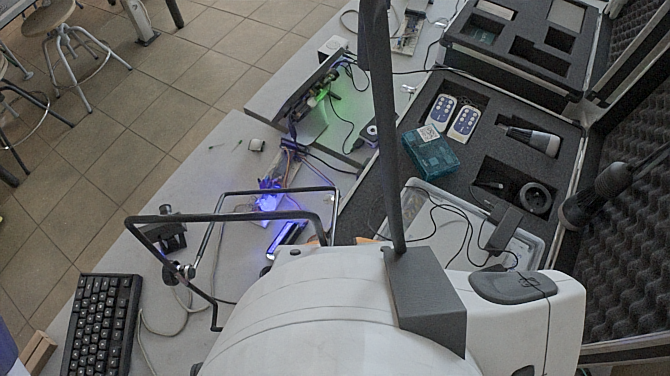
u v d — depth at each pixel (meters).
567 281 0.115
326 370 0.069
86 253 1.474
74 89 2.022
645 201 0.416
